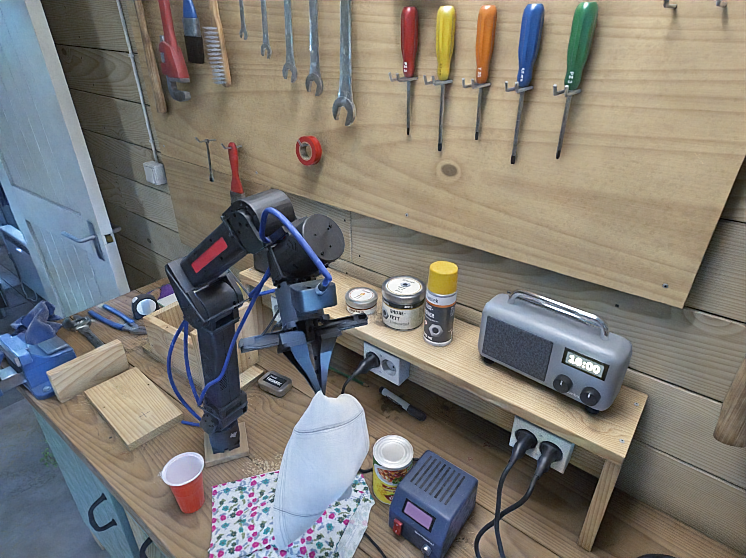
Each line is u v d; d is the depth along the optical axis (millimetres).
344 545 814
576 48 629
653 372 794
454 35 743
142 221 1825
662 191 658
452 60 773
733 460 771
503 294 853
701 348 734
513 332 797
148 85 1372
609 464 721
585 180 714
